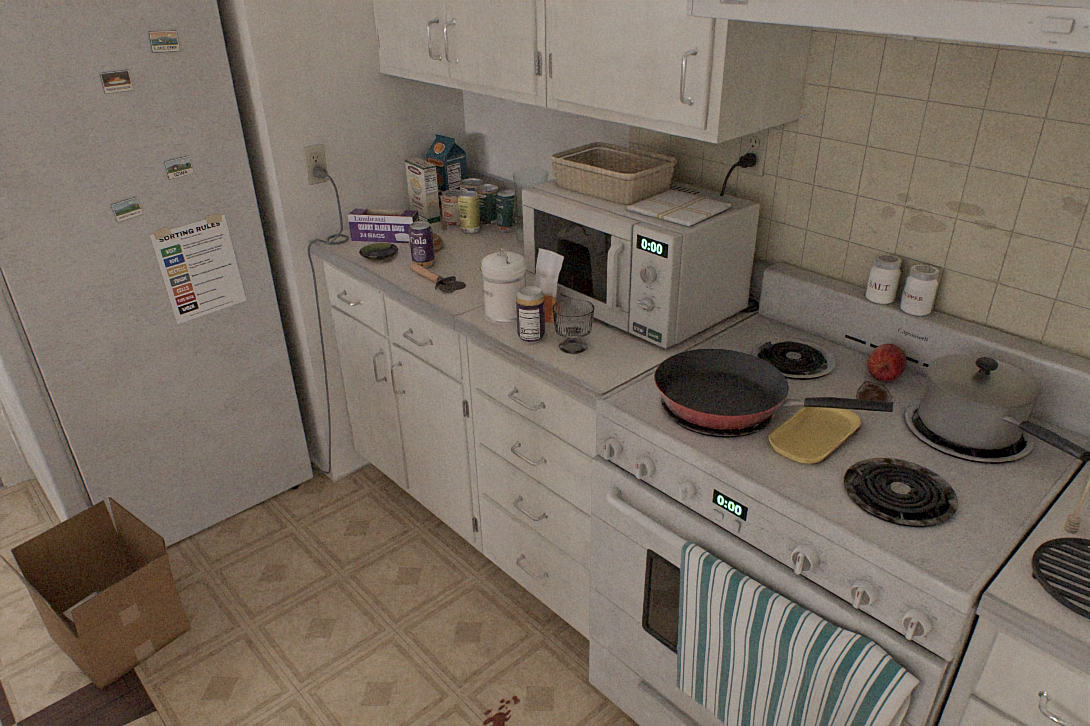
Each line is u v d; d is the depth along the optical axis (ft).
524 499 6.766
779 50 5.302
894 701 4.002
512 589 7.860
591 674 6.619
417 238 7.144
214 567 8.204
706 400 5.153
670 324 5.699
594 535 5.813
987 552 3.965
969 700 4.084
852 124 5.491
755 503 4.534
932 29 3.584
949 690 4.276
